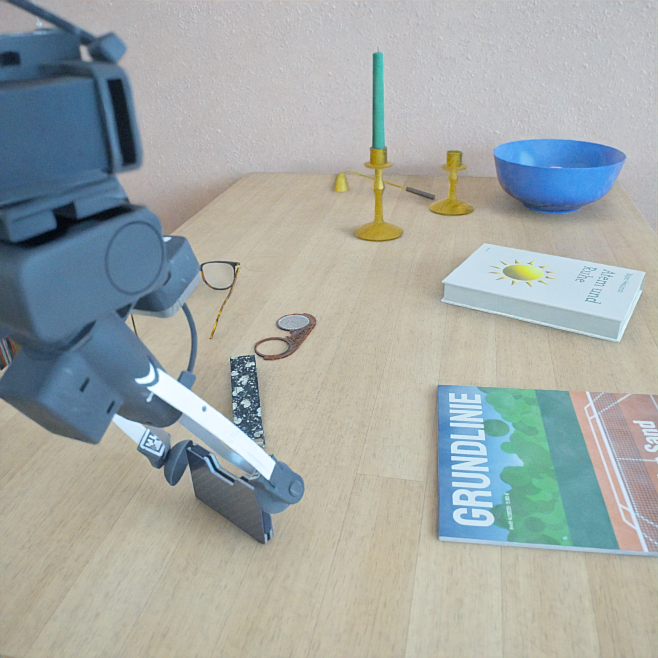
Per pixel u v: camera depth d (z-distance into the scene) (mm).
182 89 1464
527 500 500
